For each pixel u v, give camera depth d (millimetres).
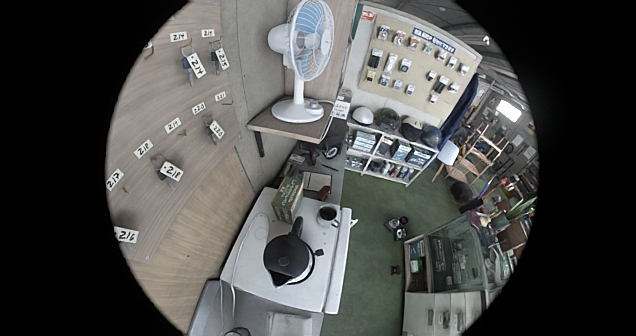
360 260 1185
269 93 506
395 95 1288
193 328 182
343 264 473
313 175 942
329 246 514
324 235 543
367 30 895
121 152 85
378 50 964
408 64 990
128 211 100
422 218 1583
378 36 893
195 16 105
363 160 2064
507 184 1132
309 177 926
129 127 91
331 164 1045
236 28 214
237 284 357
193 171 245
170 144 174
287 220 524
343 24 366
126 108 78
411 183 2006
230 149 362
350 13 328
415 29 750
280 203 437
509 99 2245
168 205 185
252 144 499
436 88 1060
